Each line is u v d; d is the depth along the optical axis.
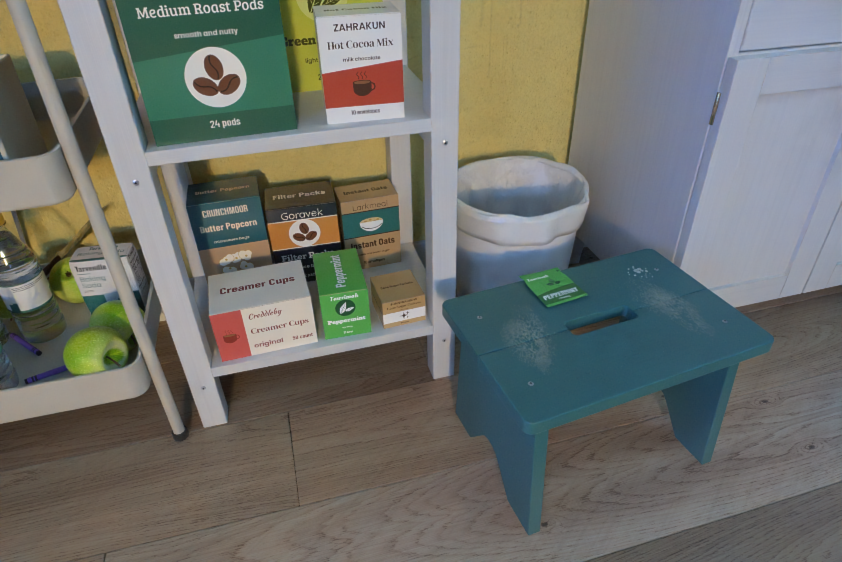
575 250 1.258
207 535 0.764
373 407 0.945
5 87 0.649
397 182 1.061
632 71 0.925
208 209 0.902
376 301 0.938
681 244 0.885
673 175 0.873
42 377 0.826
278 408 0.948
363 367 1.023
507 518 0.776
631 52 0.919
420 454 0.866
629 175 0.983
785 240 0.941
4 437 0.907
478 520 0.774
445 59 0.694
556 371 0.679
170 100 0.651
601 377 0.669
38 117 0.855
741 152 0.812
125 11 0.592
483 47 1.024
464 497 0.804
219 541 0.757
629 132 0.962
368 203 0.994
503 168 1.099
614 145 1.011
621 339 0.723
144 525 0.778
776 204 0.889
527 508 0.734
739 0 0.697
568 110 1.138
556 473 0.832
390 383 0.990
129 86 0.642
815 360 1.010
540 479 0.706
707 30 0.756
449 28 0.675
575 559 0.726
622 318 0.937
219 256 0.952
